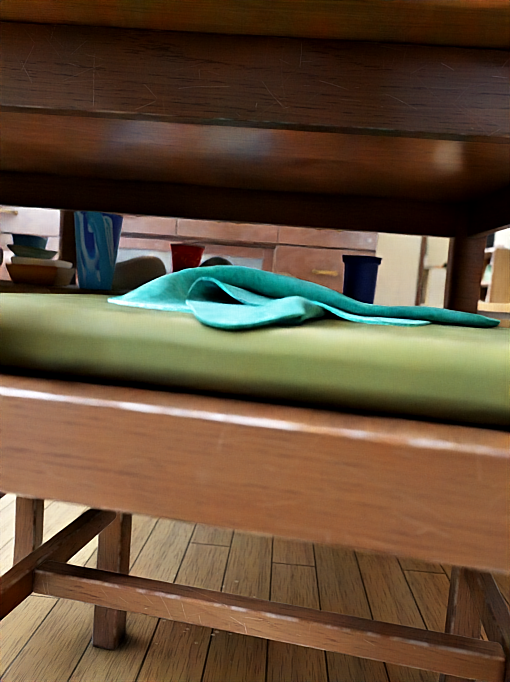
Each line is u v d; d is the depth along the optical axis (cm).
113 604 48.1
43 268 103.2
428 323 46.7
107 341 29.9
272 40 45.7
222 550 96.9
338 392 27.8
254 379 28.6
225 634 73.5
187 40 46.0
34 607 76.1
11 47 46.9
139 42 46.3
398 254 257.9
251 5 41.1
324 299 46.2
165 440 26.2
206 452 25.9
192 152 87.9
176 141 81.9
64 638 70.1
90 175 114.5
